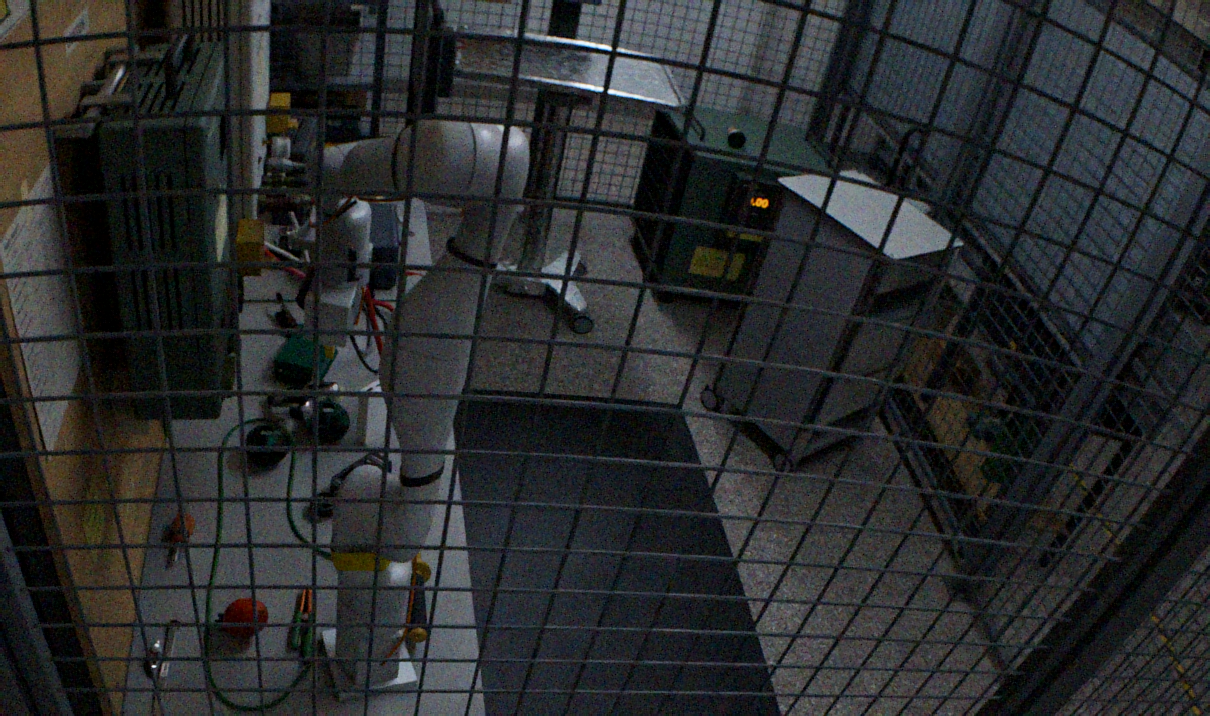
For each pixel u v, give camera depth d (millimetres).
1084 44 1639
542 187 2856
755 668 2417
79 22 745
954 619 2593
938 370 2756
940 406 2886
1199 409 580
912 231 2223
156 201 801
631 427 2898
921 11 2337
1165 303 1613
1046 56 1815
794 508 2775
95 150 888
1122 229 1737
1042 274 2108
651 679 2371
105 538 1099
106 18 838
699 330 3263
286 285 1861
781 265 2439
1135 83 1505
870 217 2225
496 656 2373
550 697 2319
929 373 2995
